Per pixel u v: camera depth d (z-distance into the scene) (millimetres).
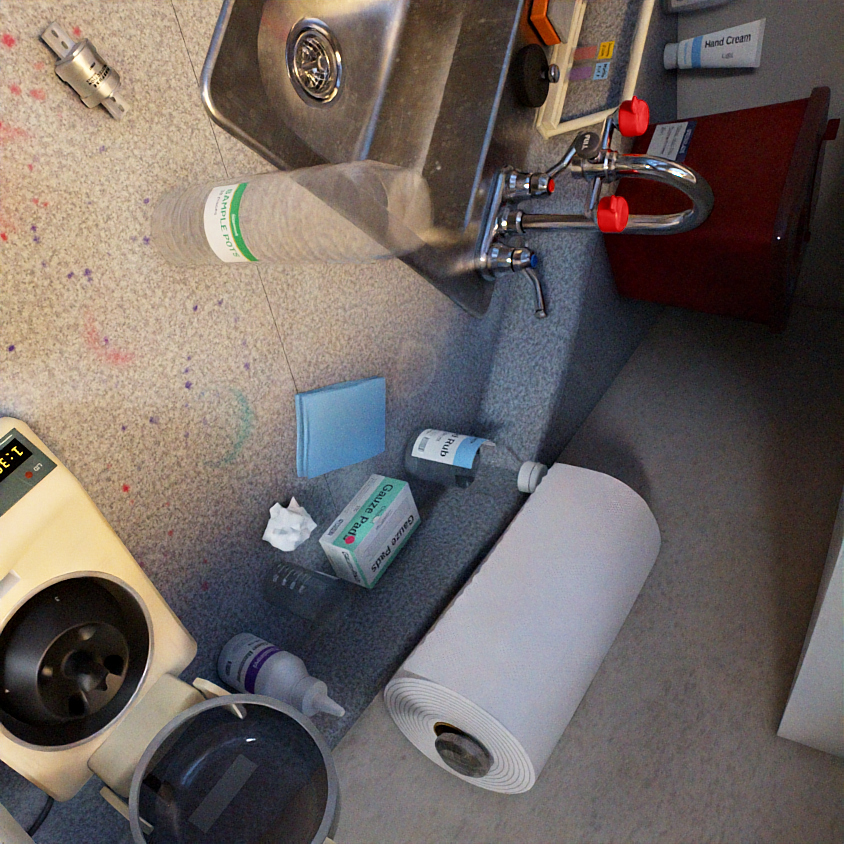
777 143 749
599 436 924
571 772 564
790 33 859
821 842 458
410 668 500
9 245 389
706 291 843
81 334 445
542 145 877
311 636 732
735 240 743
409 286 719
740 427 863
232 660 617
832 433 807
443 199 793
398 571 783
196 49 447
